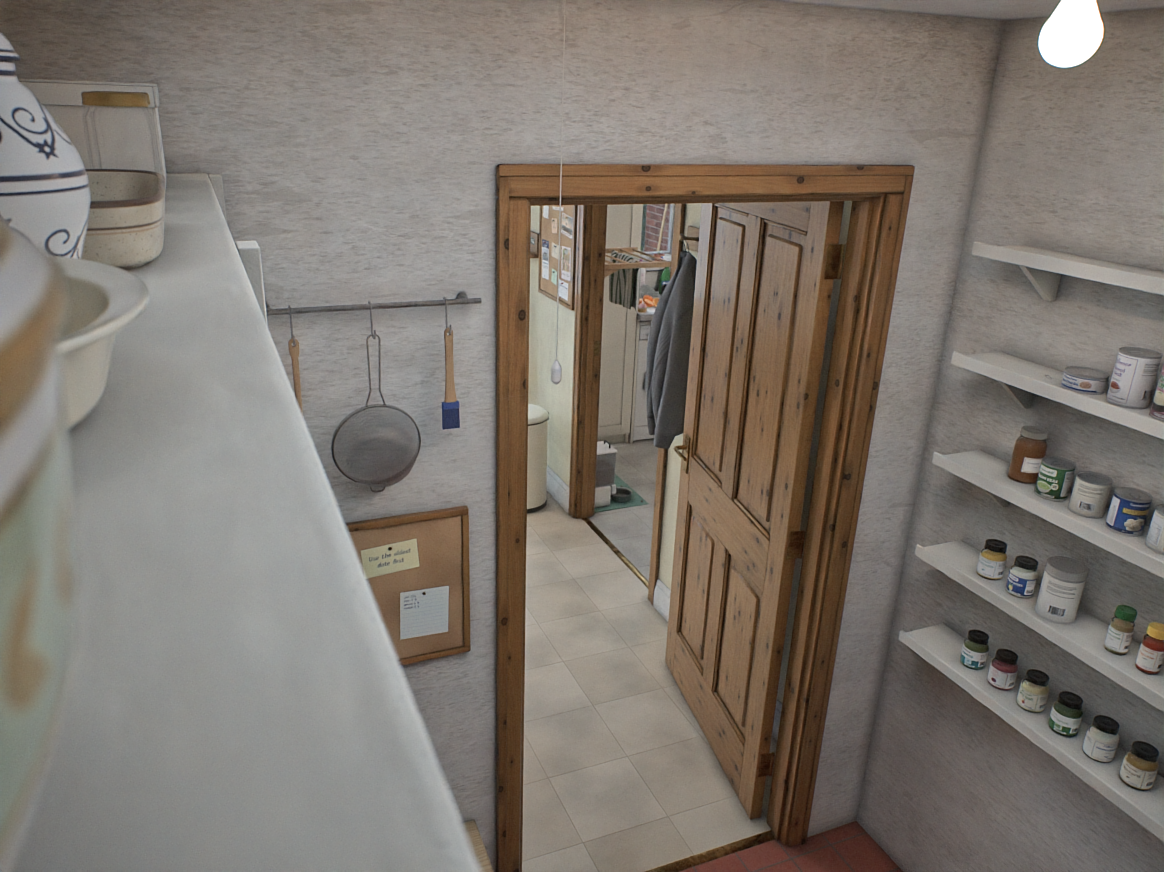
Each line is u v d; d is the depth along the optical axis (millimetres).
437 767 201
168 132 1494
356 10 1542
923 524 2500
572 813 2925
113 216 677
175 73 1469
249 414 412
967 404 2306
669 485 3888
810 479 2954
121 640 242
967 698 2422
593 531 4831
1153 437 1861
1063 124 1970
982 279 2218
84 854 175
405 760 202
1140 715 1960
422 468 1888
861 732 2786
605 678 3610
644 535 4806
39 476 100
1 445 87
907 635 2384
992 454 2250
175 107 1486
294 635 247
